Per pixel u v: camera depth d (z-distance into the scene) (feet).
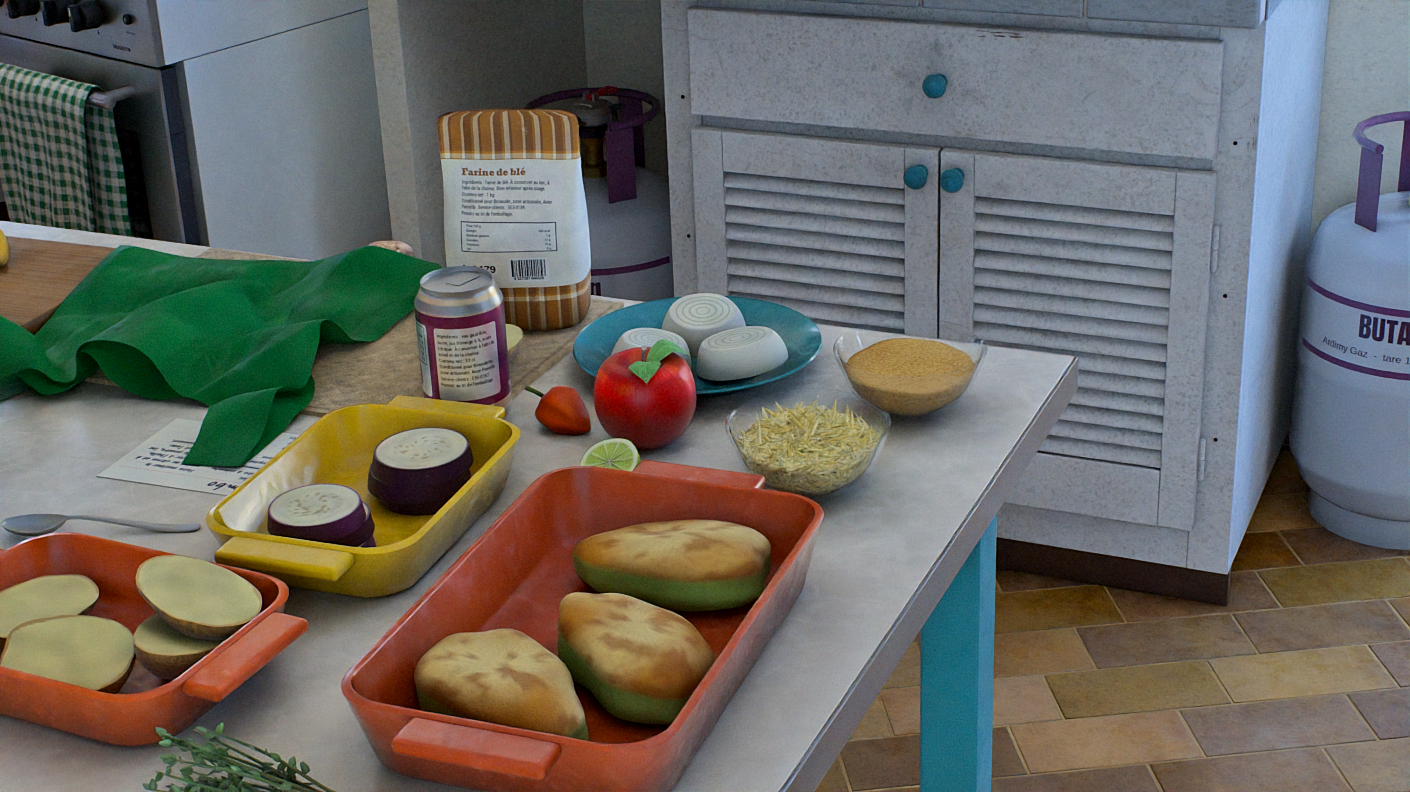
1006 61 8.693
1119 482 9.224
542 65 11.166
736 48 9.170
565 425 5.183
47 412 5.468
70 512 4.933
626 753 3.615
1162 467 9.111
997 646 9.143
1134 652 9.052
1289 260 9.779
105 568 4.475
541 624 4.323
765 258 9.517
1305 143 9.759
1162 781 8.179
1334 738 8.397
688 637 4.009
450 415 4.994
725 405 5.333
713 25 9.172
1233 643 9.086
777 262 9.501
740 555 4.284
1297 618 9.254
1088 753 8.373
